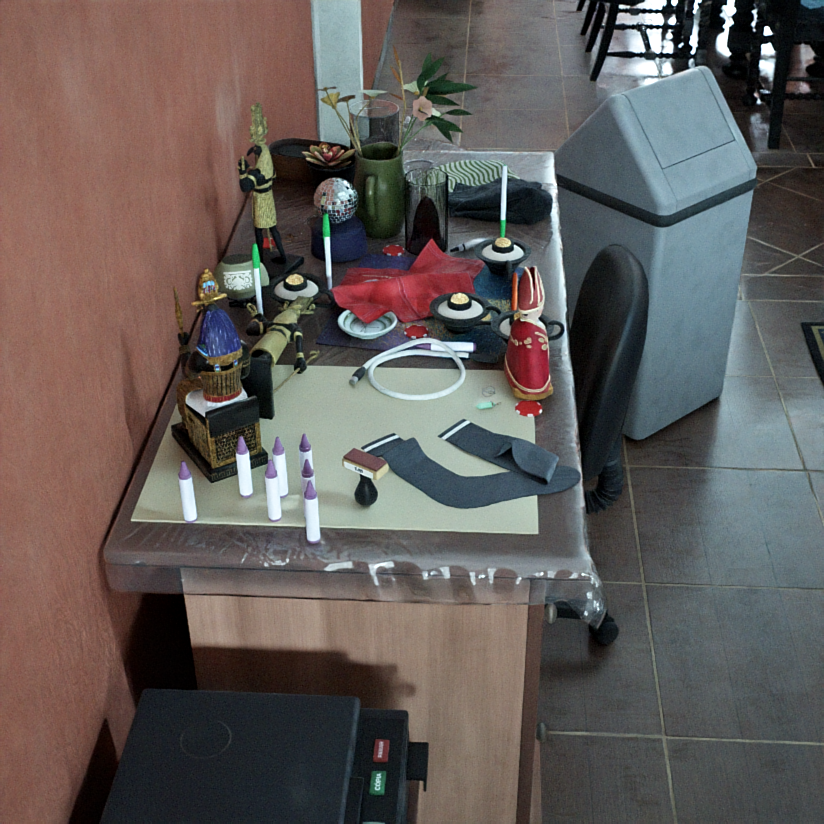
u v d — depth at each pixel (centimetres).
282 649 171.6
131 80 171.1
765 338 357.0
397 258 227.8
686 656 252.4
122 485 172.1
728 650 253.7
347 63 460.8
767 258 398.7
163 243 190.5
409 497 168.6
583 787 225.4
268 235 226.8
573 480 171.1
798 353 350.0
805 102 515.6
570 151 292.8
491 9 629.3
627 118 277.7
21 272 132.5
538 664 170.3
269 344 190.2
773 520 288.4
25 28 131.8
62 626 148.7
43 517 141.2
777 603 265.2
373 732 158.6
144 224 179.6
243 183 210.9
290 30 304.9
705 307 306.1
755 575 272.6
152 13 180.8
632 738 234.8
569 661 251.5
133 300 175.0
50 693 145.2
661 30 598.2
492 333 205.1
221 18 226.9
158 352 189.3
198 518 165.2
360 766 154.1
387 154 234.0
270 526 164.2
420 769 157.9
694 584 270.5
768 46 576.6
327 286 217.2
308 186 255.6
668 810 221.1
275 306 213.7
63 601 148.9
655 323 294.6
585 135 287.2
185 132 202.4
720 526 286.7
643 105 280.8
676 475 303.1
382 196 228.9
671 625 259.9
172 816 145.6
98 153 157.5
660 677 247.7
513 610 165.1
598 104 515.4
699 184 283.7
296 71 316.1
